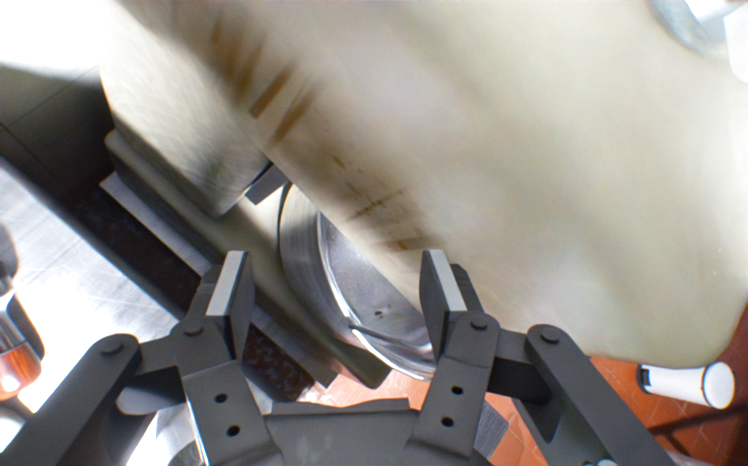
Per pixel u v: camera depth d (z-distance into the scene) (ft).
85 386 0.336
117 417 0.383
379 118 0.706
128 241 3.820
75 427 0.306
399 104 0.649
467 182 0.684
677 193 0.647
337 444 0.309
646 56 0.642
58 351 1.130
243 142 1.231
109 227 3.769
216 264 3.185
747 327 7.588
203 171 1.767
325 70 0.703
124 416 0.383
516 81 0.544
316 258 1.986
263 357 4.213
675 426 6.608
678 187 0.649
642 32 0.643
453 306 0.445
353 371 2.845
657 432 6.425
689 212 0.655
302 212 2.162
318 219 1.862
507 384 0.419
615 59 0.613
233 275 0.473
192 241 3.083
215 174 1.682
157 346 0.398
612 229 0.604
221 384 0.324
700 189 0.671
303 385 4.347
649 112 0.634
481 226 0.750
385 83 0.633
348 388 4.536
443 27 0.523
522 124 0.559
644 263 0.621
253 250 2.627
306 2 0.612
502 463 5.247
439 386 0.332
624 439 0.318
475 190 0.686
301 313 2.717
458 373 0.344
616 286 0.650
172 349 0.384
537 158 0.576
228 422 0.297
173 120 1.509
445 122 0.614
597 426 0.326
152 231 3.312
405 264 1.090
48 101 1.993
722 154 0.703
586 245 0.627
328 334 2.775
